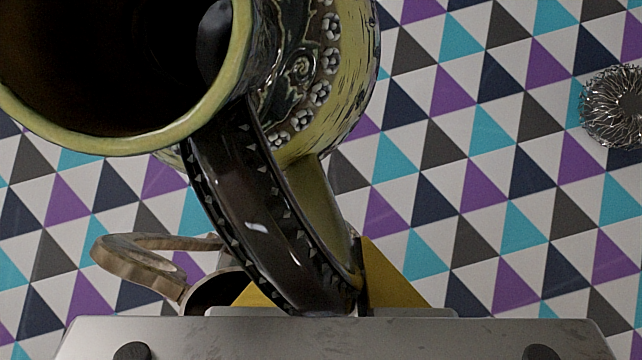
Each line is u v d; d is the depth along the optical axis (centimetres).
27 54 8.6
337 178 43.4
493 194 43.0
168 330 8.8
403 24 44.8
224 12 29.0
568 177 43.0
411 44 44.5
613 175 42.9
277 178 9.1
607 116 40.4
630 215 42.5
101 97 10.3
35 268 43.2
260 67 10.0
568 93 43.8
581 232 42.5
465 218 42.8
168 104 12.0
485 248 42.5
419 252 42.6
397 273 12.8
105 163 44.0
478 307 42.0
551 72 44.0
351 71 18.3
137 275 16.8
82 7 10.9
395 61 44.4
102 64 11.5
